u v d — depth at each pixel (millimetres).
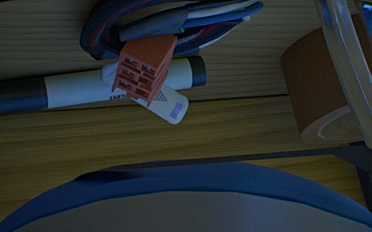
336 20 306
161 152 529
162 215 77
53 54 434
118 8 368
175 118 440
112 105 528
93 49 406
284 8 444
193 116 547
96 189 86
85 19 403
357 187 579
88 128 515
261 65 519
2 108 444
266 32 470
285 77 512
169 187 84
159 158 527
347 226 81
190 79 471
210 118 552
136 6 368
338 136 533
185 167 128
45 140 501
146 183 85
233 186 84
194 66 471
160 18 377
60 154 502
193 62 472
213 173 126
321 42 478
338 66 301
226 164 132
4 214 476
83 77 456
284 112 577
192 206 79
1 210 476
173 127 539
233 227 74
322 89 476
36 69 447
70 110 515
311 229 77
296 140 573
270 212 79
